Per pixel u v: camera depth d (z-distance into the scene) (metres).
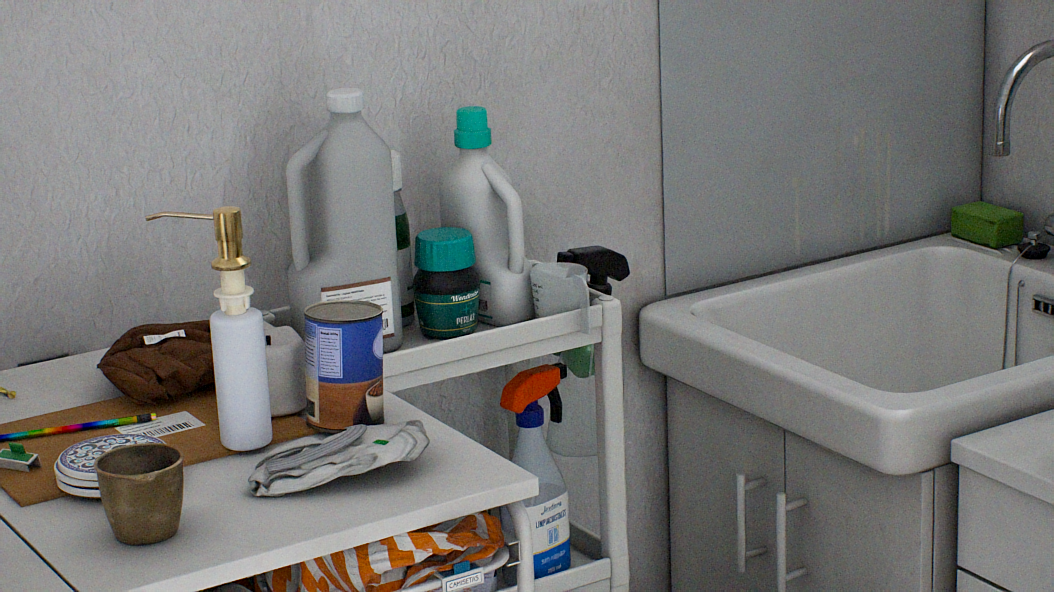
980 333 3.011
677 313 2.793
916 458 2.429
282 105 2.494
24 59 2.316
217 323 1.953
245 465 1.966
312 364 2.018
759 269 2.935
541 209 2.724
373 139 2.330
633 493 2.916
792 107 2.898
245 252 2.514
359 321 1.997
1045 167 3.007
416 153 2.606
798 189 2.938
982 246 3.016
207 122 2.449
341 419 2.018
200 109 2.440
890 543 2.530
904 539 2.506
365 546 1.863
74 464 1.905
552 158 2.714
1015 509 2.379
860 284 2.974
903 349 3.040
